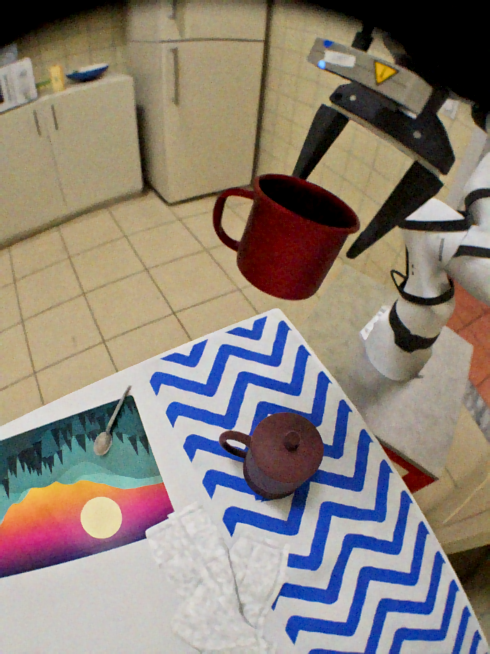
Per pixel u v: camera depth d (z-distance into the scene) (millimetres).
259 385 557
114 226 1906
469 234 420
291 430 416
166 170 1760
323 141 239
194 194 1976
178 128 1533
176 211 1975
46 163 1519
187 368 570
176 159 1706
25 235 1875
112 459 496
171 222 1917
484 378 1458
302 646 374
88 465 491
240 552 417
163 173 1819
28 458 492
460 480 1213
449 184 961
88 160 1637
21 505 457
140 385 556
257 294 1644
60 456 496
